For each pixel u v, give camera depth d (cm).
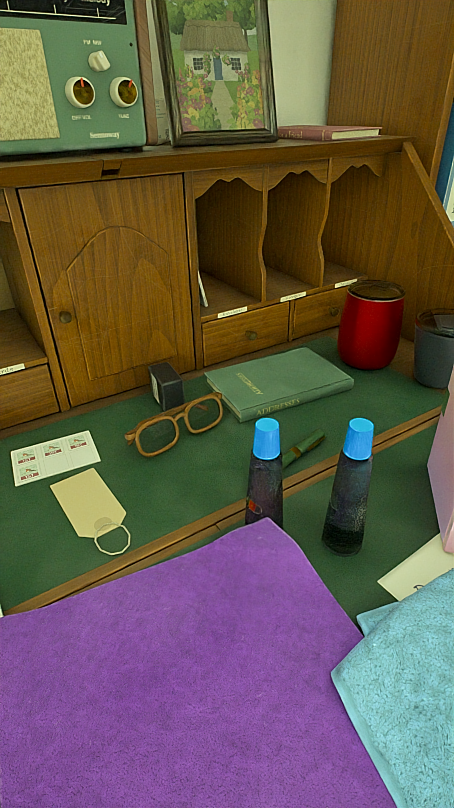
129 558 41.2
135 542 42.7
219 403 57.5
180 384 59.6
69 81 47.1
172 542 42.7
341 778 27.3
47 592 38.5
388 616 33.5
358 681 30.6
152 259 57.9
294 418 59.0
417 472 50.0
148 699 31.1
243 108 61.9
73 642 34.6
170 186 55.2
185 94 58.8
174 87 57.5
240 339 72.0
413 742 28.0
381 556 40.9
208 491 48.1
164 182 54.6
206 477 50.0
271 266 85.1
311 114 85.7
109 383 63.1
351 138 65.6
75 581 39.3
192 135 59.8
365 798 26.5
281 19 75.1
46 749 28.8
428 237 69.0
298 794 26.7
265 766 27.9
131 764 28.1
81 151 57.0
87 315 56.7
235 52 59.7
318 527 43.8
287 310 74.5
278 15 74.5
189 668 32.8
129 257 56.2
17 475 50.6
